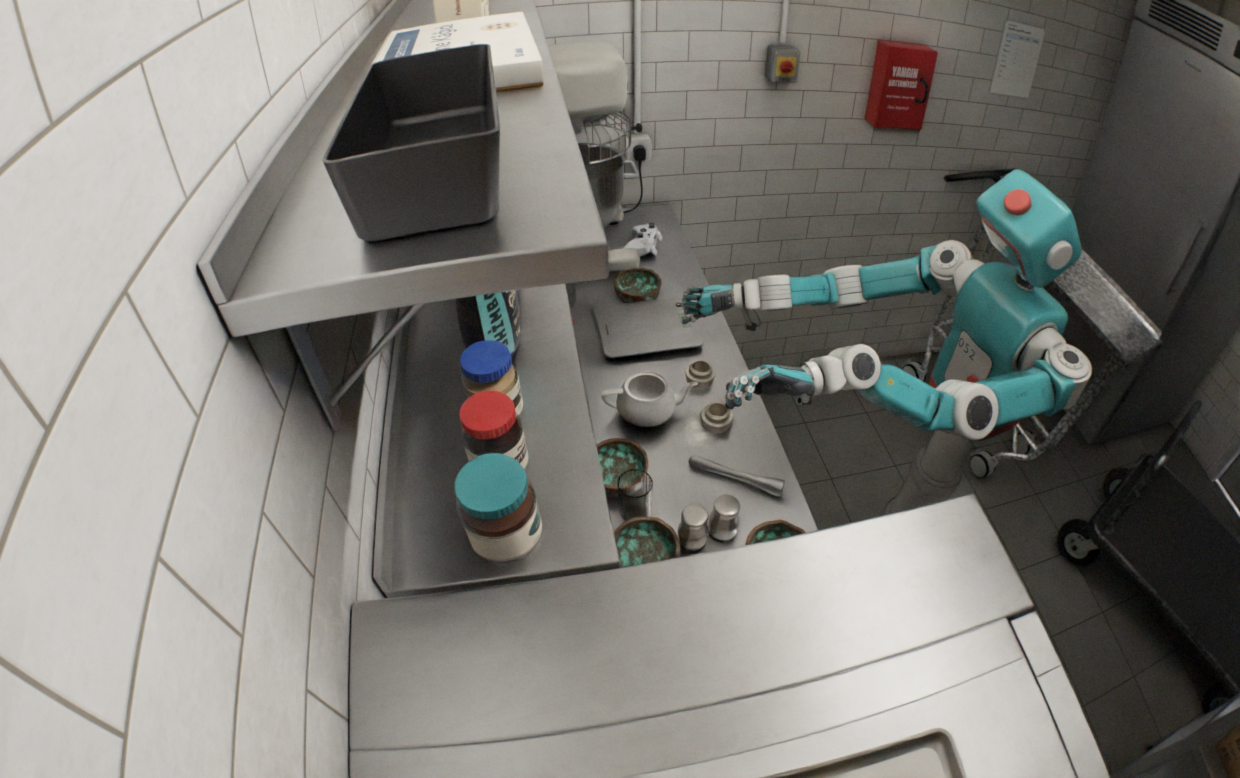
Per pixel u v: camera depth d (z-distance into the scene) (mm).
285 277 375
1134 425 2437
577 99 1428
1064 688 468
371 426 724
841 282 1158
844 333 2724
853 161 2091
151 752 207
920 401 801
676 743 462
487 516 609
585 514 725
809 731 464
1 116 146
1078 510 2244
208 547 315
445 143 352
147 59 257
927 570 566
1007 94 1940
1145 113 1748
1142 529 1828
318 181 476
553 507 731
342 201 367
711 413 1406
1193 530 1798
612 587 563
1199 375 2282
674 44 1692
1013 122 2038
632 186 2029
